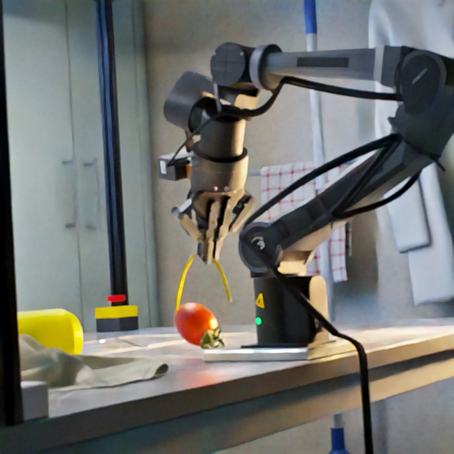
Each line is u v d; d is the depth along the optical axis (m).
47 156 2.496
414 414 2.445
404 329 1.670
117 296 2.247
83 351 1.594
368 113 2.516
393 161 1.145
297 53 1.231
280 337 1.232
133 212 2.775
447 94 1.100
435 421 2.416
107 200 2.384
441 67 1.095
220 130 1.294
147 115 2.865
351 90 1.256
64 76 2.574
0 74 0.767
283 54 1.242
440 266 2.280
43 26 2.521
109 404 0.848
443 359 1.514
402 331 1.619
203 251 1.403
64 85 2.571
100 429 0.832
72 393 0.956
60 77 2.560
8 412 0.754
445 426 2.403
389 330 1.668
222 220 1.384
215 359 1.231
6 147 0.766
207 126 1.300
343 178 1.184
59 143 2.538
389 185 1.174
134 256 2.764
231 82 1.275
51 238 2.486
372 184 1.163
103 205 2.667
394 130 1.120
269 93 2.666
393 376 1.356
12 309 0.758
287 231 1.211
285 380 1.093
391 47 1.131
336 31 2.565
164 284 2.839
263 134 2.675
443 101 1.101
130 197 2.769
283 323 1.233
